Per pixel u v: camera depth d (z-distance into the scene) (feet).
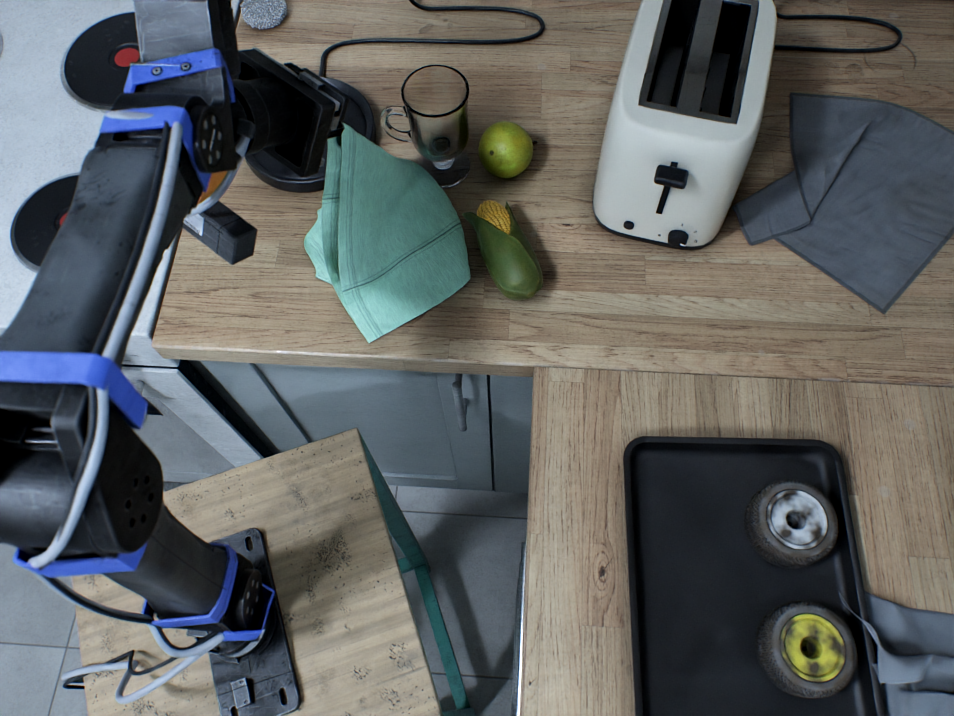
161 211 1.491
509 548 5.603
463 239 3.161
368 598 2.618
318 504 2.758
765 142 3.370
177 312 3.092
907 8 3.681
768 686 2.461
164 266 3.179
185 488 2.795
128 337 1.545
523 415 3.854
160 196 1.512
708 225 2.971
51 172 3.395
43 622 5.471
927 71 3.514
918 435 2.799
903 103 3.441
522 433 4.110
